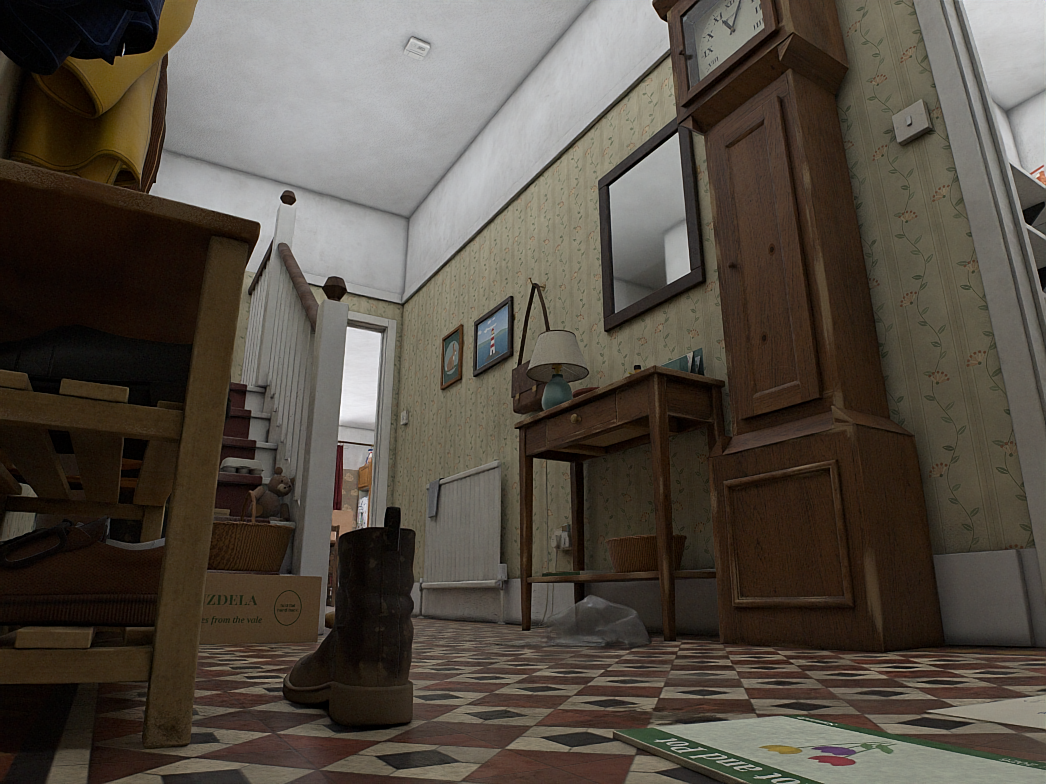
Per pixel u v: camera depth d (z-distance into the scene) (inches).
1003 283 58.30
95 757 18.78
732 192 77.02
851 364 64.15
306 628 69.64
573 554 104.57
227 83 151.49
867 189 72.37
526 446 103.33
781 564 62.64
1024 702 26.80
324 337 91.89
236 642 65.46
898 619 54.90
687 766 18.62
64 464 58.55
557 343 106.62
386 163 181.70
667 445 78.10
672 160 101.61
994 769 16.31
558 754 20.52
